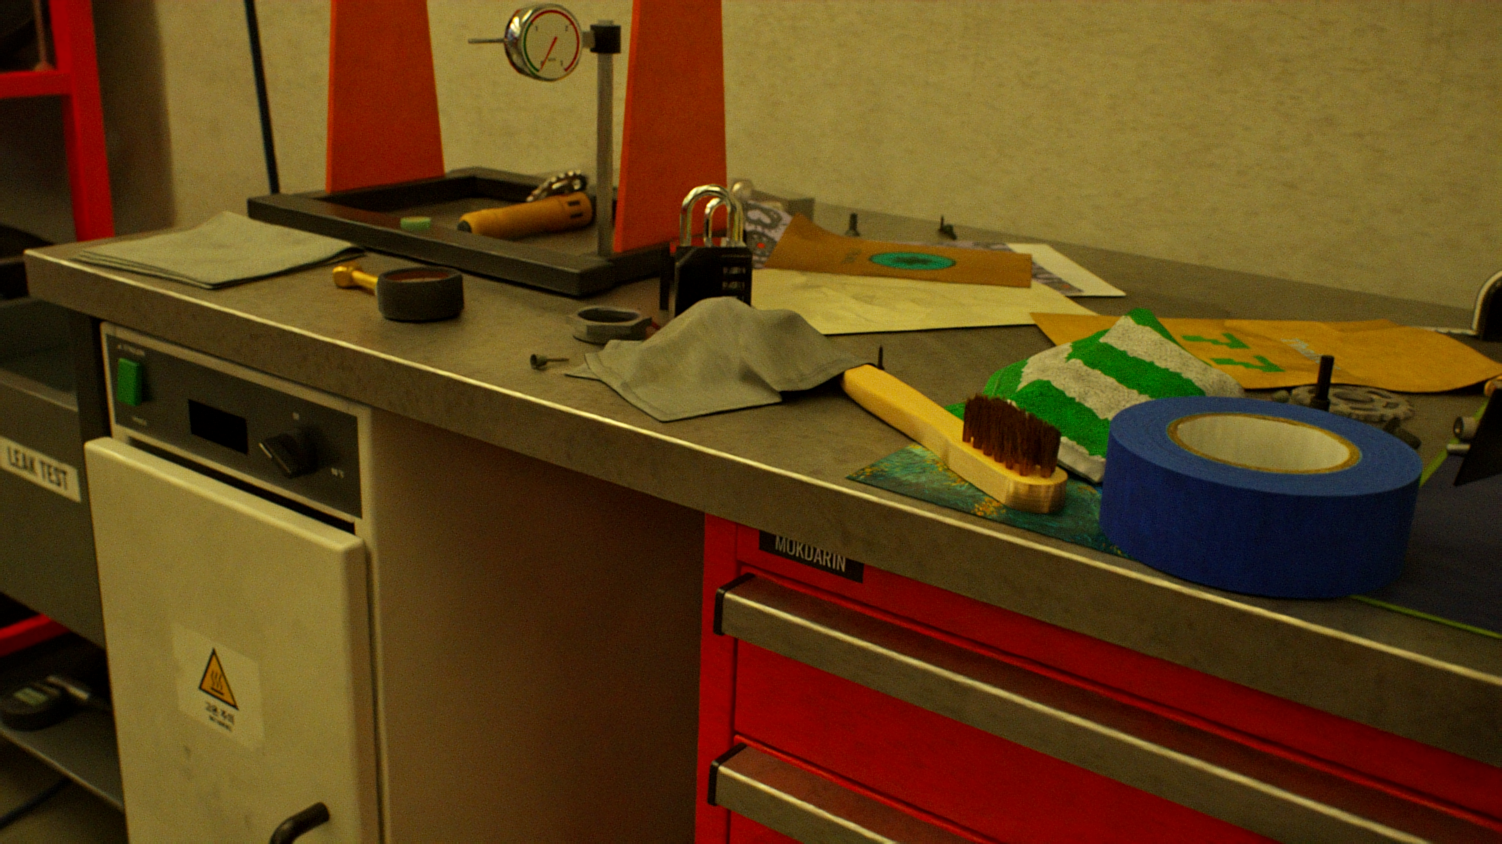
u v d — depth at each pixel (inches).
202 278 42.50
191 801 46.83
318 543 39.28
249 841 45.25
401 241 46.63
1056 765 29.39
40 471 65.76
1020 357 38.90
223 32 80.82
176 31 83.34
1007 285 45.86
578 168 65.59
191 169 85.68
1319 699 24.39
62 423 63.58
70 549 65.89
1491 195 45.38
